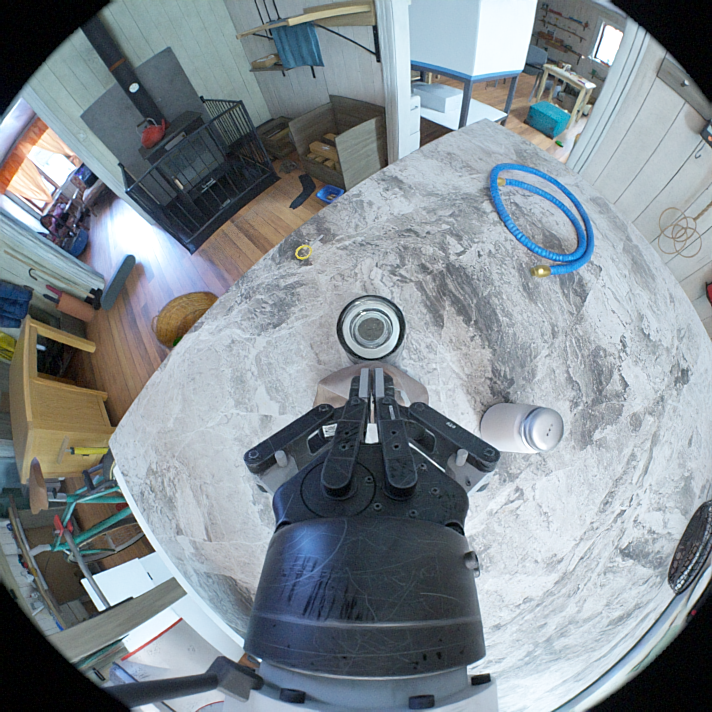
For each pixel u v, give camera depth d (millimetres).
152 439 322
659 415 230
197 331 357
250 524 277
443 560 52
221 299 366
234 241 1530
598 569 185
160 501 294
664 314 267
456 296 323
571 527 222
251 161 1780
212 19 577
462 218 354
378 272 344
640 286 288
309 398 312
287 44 609
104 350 1498
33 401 651
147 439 323
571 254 305
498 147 397
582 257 303
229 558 264
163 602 463
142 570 649
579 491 235
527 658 149
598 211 336
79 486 1221
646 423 234
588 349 281
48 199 1511
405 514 85
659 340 259
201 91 1142
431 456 133
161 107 1003
